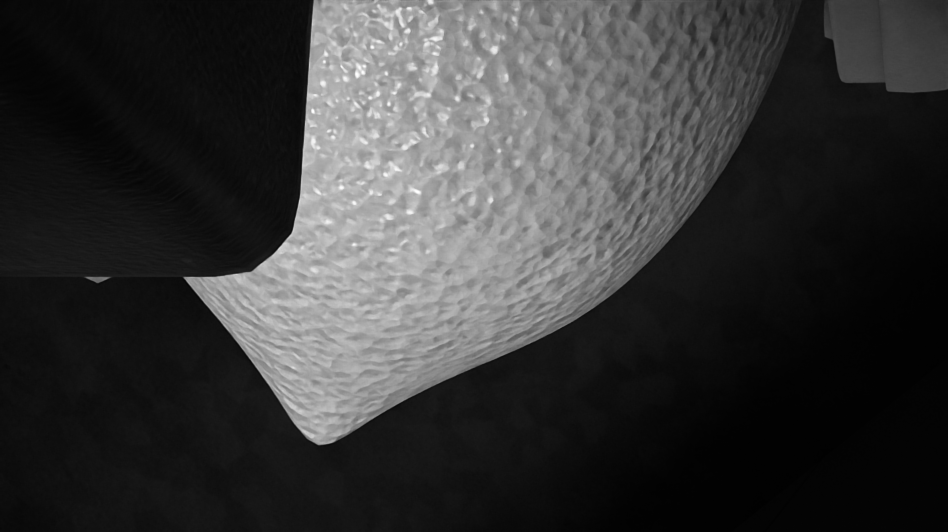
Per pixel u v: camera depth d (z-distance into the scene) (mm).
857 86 1445
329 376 183
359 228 168
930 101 1427
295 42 85
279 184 83
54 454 1840
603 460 1617
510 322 178
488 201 167
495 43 161
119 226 79
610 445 1611
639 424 1595
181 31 72
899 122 1441
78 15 65
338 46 162
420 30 161
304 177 167
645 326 1567
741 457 1568
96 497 1835
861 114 1450
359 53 161
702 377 1561
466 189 166
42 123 68
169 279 1731
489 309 175
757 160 1491
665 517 1610
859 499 1113
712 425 1570
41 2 62
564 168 167
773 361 1534
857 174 1464
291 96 84
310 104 164
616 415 1600
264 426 1738
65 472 1841
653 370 1576
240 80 78
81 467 1832
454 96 162
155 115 71
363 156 165
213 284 180
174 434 1779
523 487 1654
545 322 181
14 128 68
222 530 1790
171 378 1762
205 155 76
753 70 177
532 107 164
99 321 1774
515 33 161
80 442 1823
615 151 168
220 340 1729
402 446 1689
